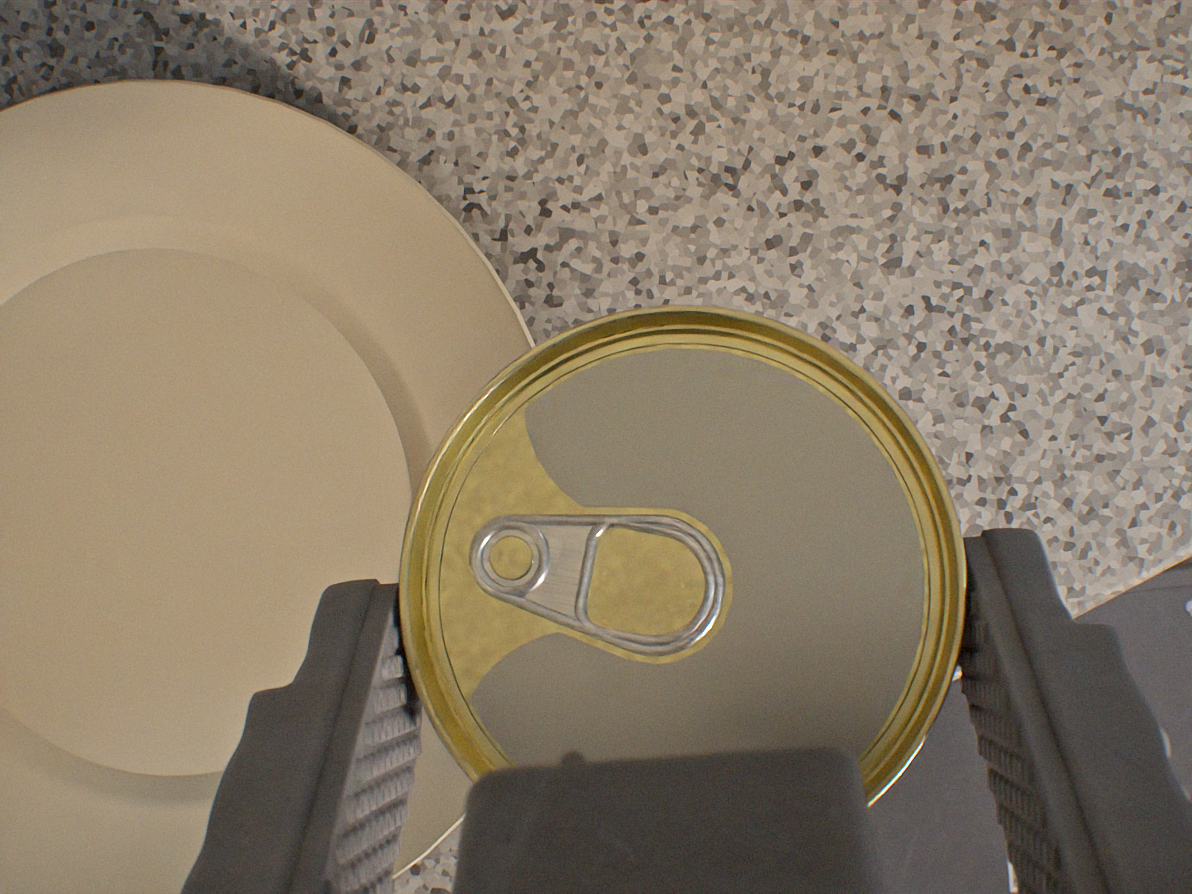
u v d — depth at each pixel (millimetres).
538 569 263
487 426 267
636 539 263
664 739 260
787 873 140
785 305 443
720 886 140
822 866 141
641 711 261
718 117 441
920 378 441
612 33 442
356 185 435
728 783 152
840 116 438
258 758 227
